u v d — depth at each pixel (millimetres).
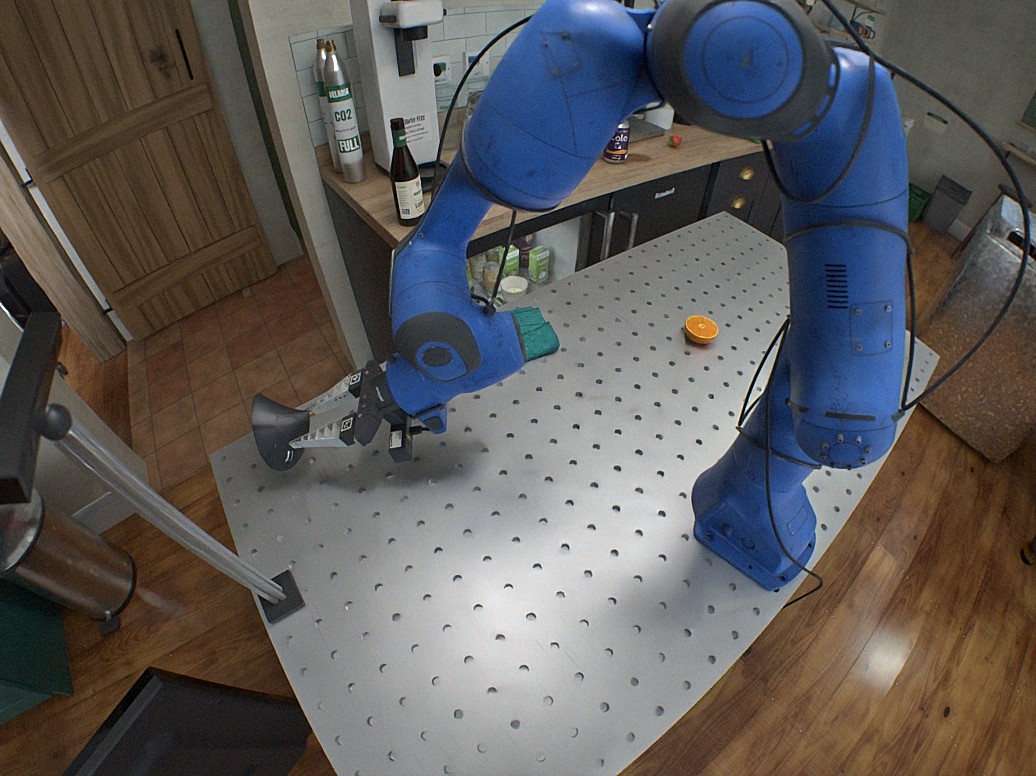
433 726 472
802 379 369
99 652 1053
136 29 1149
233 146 1829
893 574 1277
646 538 638
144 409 1732
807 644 1162
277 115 993
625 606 574
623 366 856
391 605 572
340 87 869
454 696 498
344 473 703
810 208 294
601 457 728
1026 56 1844
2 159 1079
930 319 1580
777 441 482
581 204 1125
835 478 693
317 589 579
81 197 1409
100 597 1066
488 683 510
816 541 621
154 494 335
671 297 995
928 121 2800
